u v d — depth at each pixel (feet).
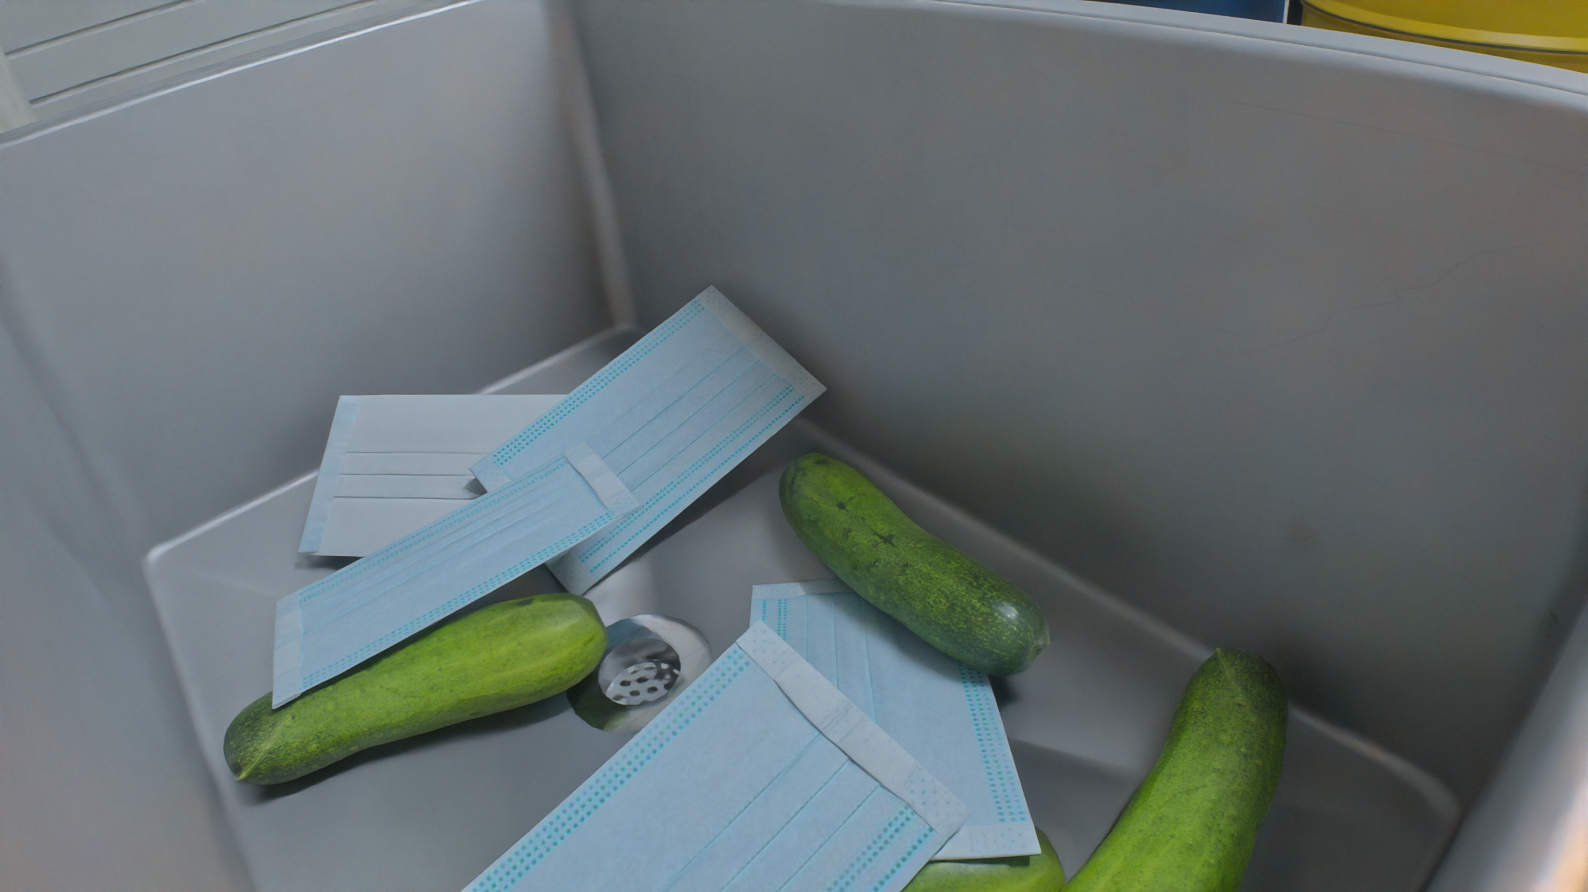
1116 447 1.241
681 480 1.621
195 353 1.709
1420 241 0.827
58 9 3.497
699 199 1.811
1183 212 1.021
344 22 4.207
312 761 1.247
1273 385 1.017
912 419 1.568
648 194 1.962
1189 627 1.263
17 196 1.441
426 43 1.772
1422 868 0.948
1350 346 0.926
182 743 1.226
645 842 0.973
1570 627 0.784
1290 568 1.092
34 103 3.567
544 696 1.302
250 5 3.940
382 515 1.676
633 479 1.620
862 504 1.383
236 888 1.055
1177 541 1.221
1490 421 0.835
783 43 1.431
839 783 0.972
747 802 0.977
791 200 1.581
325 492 1.715
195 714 1.411
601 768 1.038
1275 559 1.105
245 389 1.790
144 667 1.246
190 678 1.484
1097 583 1.375
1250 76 0.896
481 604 1.548
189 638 1.567
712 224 1.811
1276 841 1.018
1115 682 1.245
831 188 1.485
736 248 1.779
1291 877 0.978
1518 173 0.734
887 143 1.345
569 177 2.062
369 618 1.366
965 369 1.414
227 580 1.687
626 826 0.989
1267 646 1.165
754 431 1.658
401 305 1.928
